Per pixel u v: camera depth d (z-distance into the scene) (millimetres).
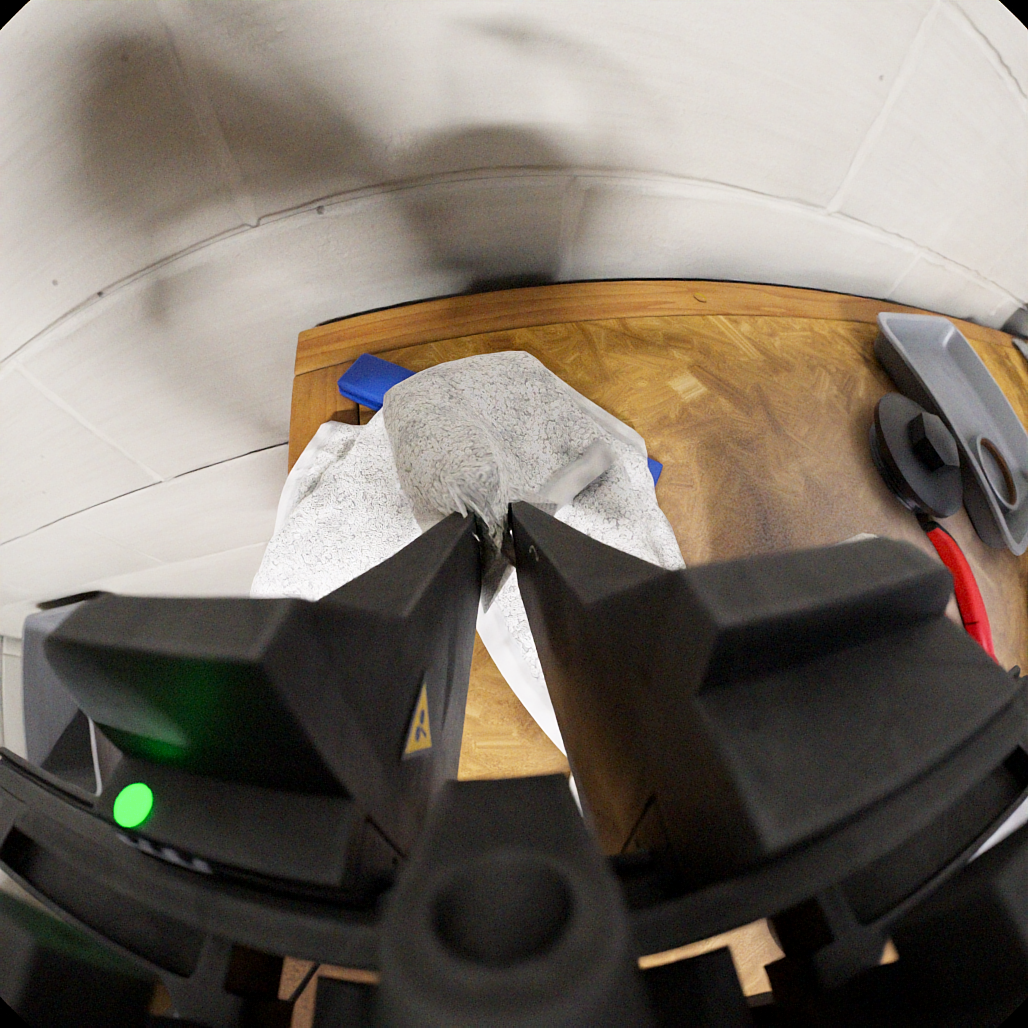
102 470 260
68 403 183
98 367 175
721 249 235
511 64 111
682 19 88
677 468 173
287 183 138
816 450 182
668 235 221
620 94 129
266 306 201
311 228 166
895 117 110
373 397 172
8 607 419
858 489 175
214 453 307
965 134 96
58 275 109
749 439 182
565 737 63
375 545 128
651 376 194
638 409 185
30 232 79
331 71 95
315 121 115
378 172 150
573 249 224
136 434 245
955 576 149
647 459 170
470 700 134
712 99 129
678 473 172
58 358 150
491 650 127
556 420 132
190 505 365
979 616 132
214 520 410
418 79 110
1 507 221
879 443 178
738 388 195
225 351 218
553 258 228
